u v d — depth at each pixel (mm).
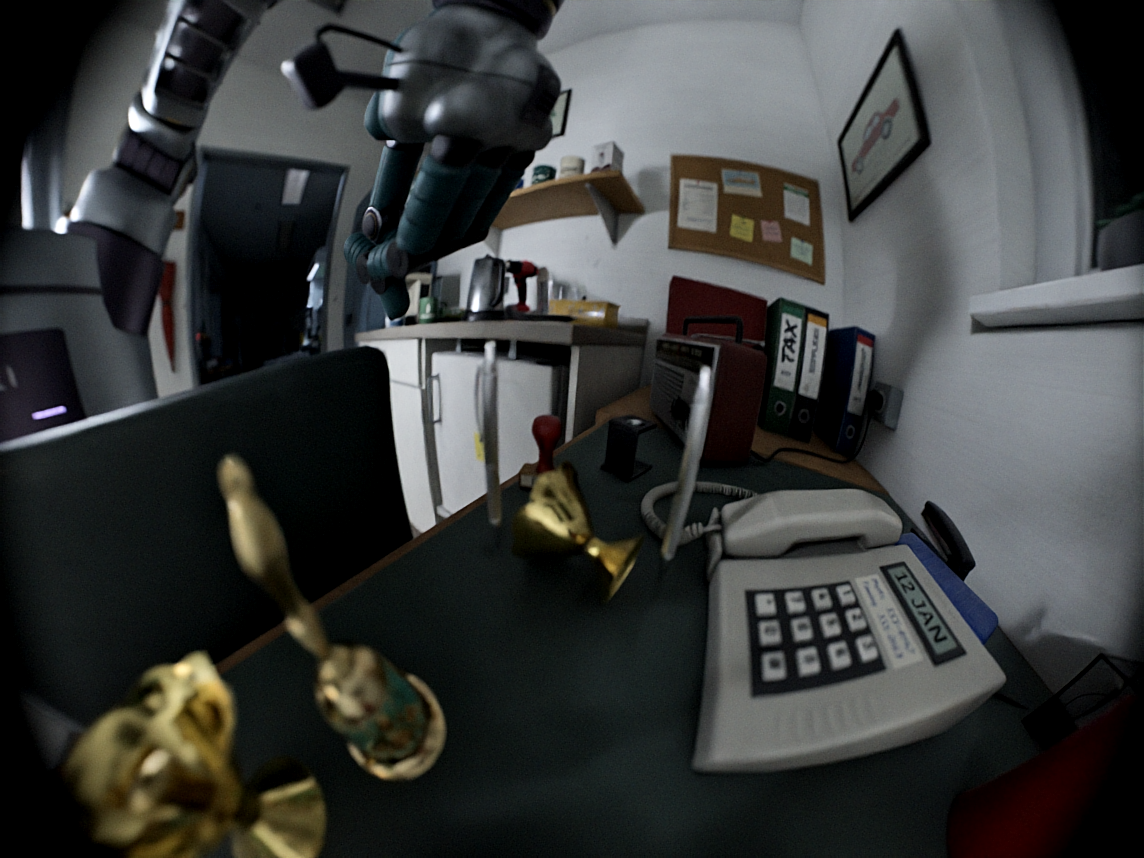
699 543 228
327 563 137
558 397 652
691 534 206
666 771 64
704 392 141
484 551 198
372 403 170
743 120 523
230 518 59
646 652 132
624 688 111
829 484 348
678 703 99
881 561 104
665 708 98
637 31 459
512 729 83
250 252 1392
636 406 671
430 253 152
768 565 152
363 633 102
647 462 381
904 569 83
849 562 121
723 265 794
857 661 59
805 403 545
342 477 152
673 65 513
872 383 434
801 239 608
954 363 130
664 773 64
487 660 117
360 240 139
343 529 154
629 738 83
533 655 126
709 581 185
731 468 385
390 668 69
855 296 498
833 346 569
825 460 459
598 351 634
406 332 757
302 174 865
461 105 65
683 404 413
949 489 137
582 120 806
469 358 697
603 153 632
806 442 562
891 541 115
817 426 670
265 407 85
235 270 1468
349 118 589
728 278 800
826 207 507
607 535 234
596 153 645
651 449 426
